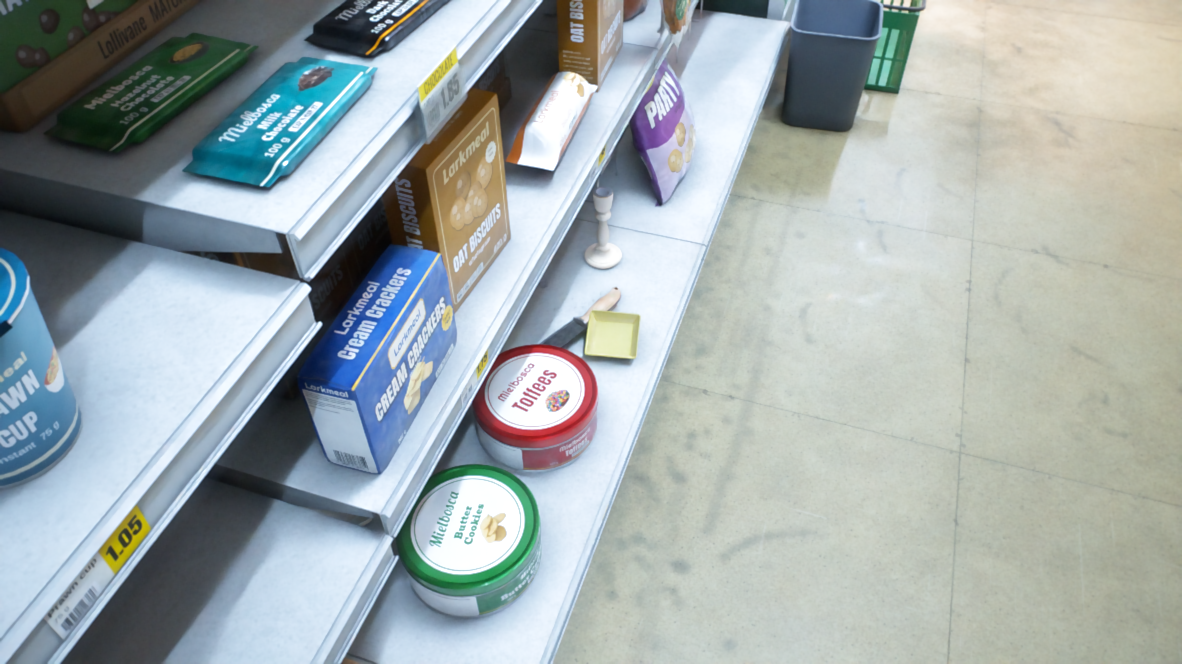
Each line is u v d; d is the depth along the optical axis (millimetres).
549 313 1525
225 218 578
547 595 1155
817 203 2007
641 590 1343
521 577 1127
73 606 456
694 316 1757
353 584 787
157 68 692
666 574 1361
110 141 633
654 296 1552
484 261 1019
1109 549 1380
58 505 471
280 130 627
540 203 1123
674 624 1304
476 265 1001
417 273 846
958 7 2672
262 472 837
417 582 1110
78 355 548
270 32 758
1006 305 1766
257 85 697
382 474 833
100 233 633
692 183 1783
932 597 1328
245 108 649
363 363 765
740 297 1793
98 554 464
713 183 1782
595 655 1272
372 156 633
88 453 495
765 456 1515
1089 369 1643
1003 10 2654
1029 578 1348
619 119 1289
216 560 806
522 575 1126
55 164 624
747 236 1928
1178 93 2313
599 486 1274
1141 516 1421
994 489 1461
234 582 790
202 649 747
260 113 644
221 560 806
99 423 510
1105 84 2349
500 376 1322
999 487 1464
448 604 1115
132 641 752
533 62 1376
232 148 612
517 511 1156
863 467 1496
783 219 1968
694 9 2319
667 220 1700
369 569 798
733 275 1840
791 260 1871
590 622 1308
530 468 1287
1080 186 2037
